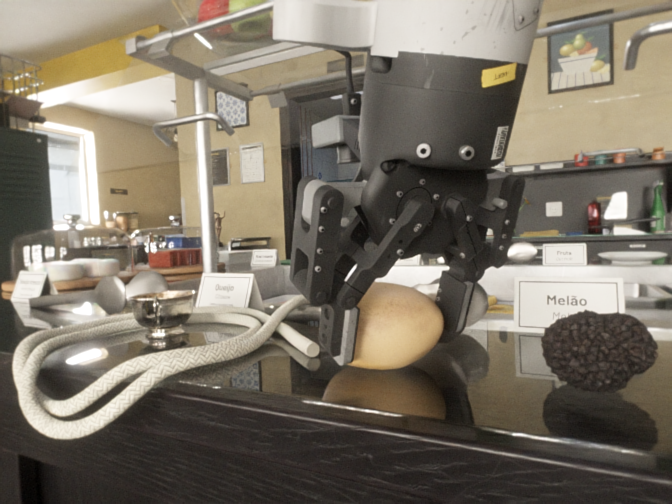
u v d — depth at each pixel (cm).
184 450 29.7
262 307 50.4
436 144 18.8
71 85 437.3
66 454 35.6
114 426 32.7
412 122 18.8
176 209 771.1
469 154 18.8
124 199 676.9
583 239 218.8
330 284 21.3
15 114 123.3
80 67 426.7
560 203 263.2
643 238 207.9
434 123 18.5
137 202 698.2
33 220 115.0
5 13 352.6
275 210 356.8
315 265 20.4
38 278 65.9
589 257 219.9
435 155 19.0
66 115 596.9
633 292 77.0
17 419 38.4
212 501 28.9
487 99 18.3
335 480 24.7
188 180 395.4
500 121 19.1
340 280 23.0
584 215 258.9
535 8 17.7
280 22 17.9
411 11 17.5
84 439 34.4
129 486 32.4
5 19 362.0
